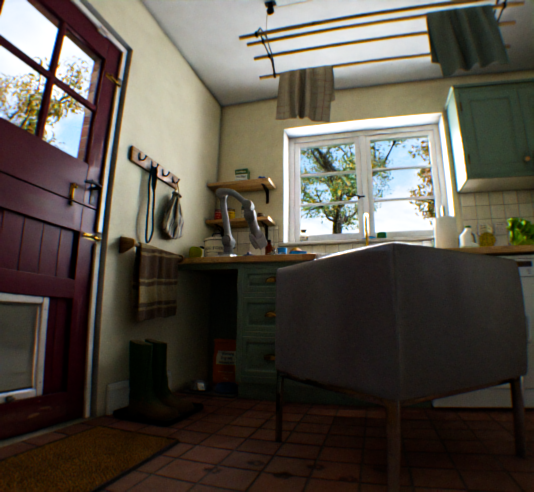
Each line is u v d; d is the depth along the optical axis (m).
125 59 2.022
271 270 2.306
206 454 1.277
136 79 2.092
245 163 3.175
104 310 1.778
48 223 1.537
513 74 2.633
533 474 1.014
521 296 1.235
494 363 1.096
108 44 1.901
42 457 1.104
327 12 2.214
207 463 1.197
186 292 2.606
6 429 1.242
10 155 1.333
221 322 2.924
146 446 1.297
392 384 0.920
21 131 1.382
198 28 2.376
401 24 2.273
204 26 2.358
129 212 2.014
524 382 1.769
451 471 1.083
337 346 1.143
